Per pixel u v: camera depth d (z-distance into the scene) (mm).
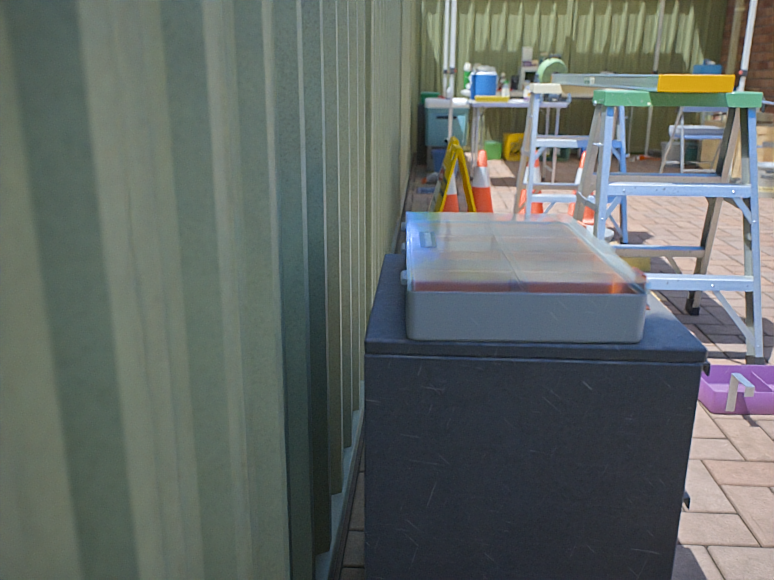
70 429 368
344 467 1572
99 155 345
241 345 725
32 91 321
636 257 3465
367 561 927
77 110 332
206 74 511
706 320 2796
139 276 461
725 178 2521
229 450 599
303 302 959
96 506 386
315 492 1248
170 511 530
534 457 870
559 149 7822
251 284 742
